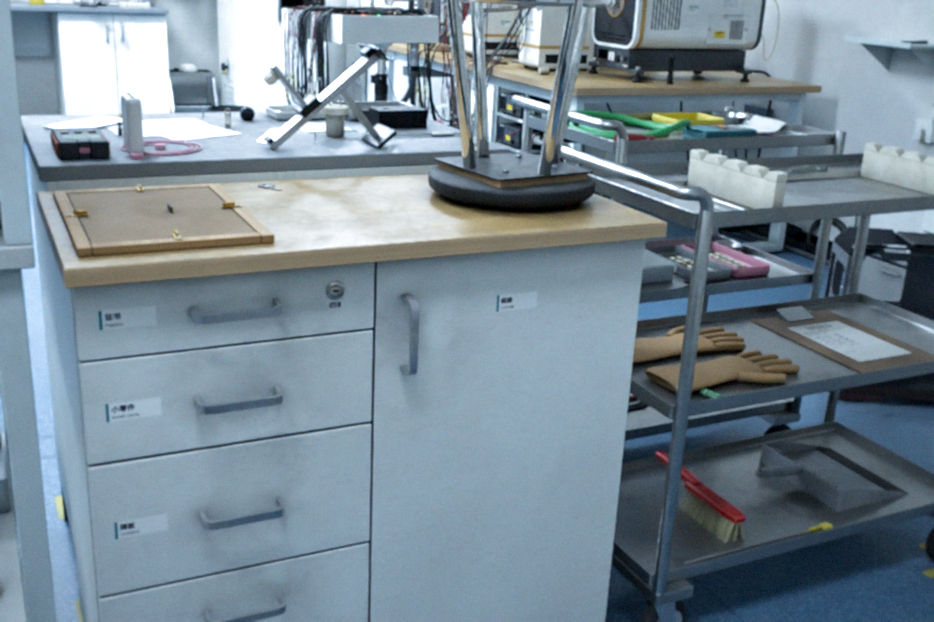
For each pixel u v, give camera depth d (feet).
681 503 7.094
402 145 6.401
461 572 5.461
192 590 4.779
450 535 5.349
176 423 4.482
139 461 4.464
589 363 5.396
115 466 4.421
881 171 6.815
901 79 13.970
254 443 4.681
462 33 5.091
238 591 4.890
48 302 6.363
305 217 4.921
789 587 7.051
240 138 6.367
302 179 5.757
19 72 22.384
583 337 5.323
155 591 4.696
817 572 7.247
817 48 15.279
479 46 5.621
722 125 7.745
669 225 17.069
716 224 5.463
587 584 5.904
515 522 5.517
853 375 6.331
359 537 5.100
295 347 4.619
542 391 5.317
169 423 4.468
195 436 4.541
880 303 7.835
